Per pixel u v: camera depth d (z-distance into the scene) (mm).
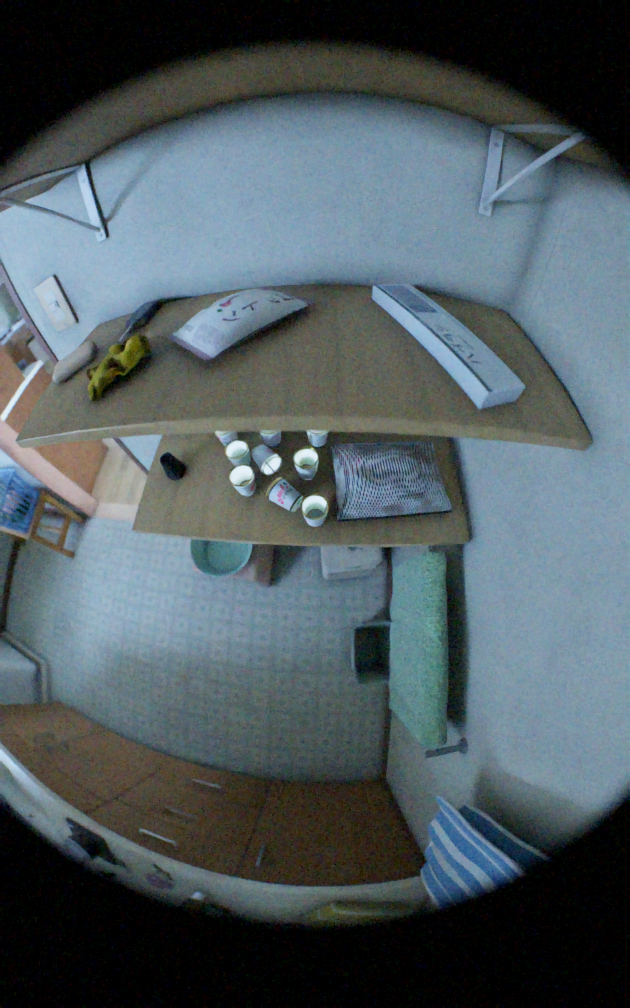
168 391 230
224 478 577
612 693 97
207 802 446
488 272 272
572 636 195
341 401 212
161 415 215
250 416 208
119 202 172
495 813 133
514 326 294
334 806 501
